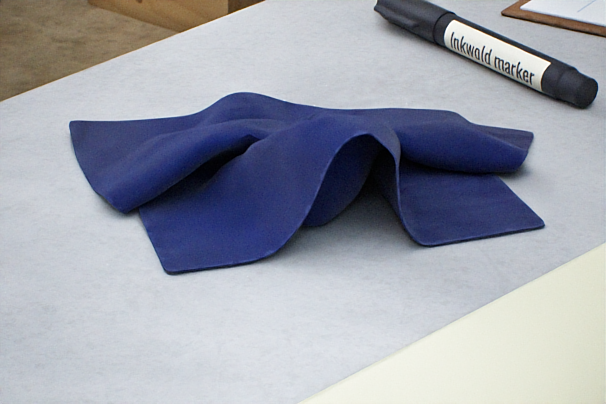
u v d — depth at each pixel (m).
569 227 0.510
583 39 0.681
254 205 0.502
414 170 0.547
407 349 0.437
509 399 0.414
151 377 0.425
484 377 0.424
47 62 2.656
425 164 0.539
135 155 0.540
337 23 0.700
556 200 0.529
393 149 0.475
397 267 0.484
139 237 0.503
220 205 0.516
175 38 0.681
